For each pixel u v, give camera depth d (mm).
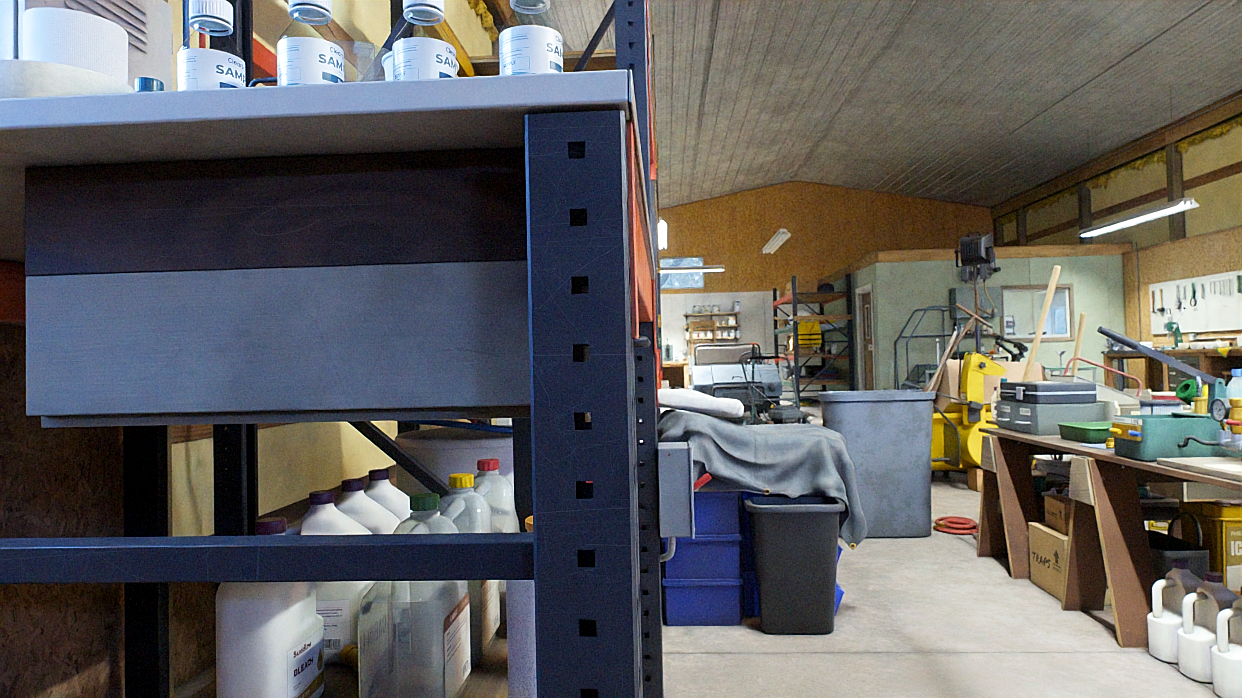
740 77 10155
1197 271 10758
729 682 2238
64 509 1693
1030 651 2414
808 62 10120
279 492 2933
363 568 606
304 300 698
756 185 17396
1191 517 2922
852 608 2867
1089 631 2573
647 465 1860
